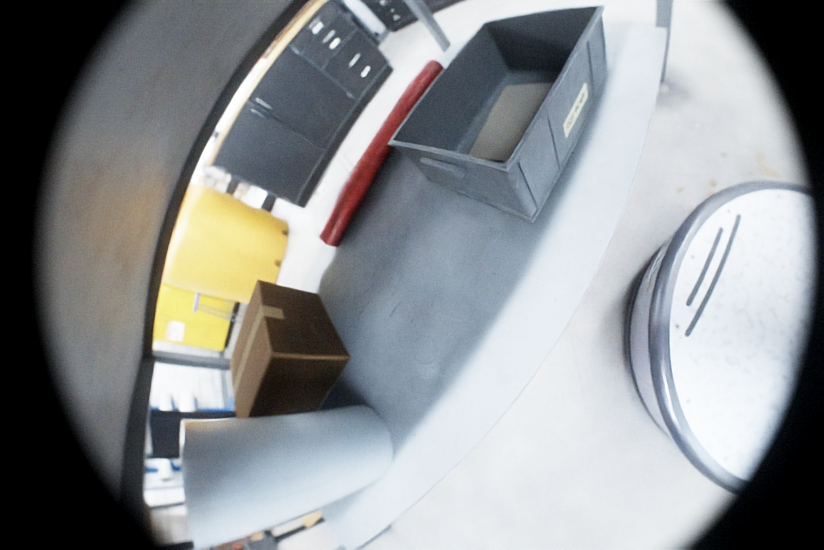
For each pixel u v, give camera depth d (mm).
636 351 324
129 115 144
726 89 325
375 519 432
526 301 426
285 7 480
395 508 418
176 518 738
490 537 417
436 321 535
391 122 808
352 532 451
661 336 240
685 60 418
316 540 752
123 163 177
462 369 460
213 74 352
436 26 845
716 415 151
